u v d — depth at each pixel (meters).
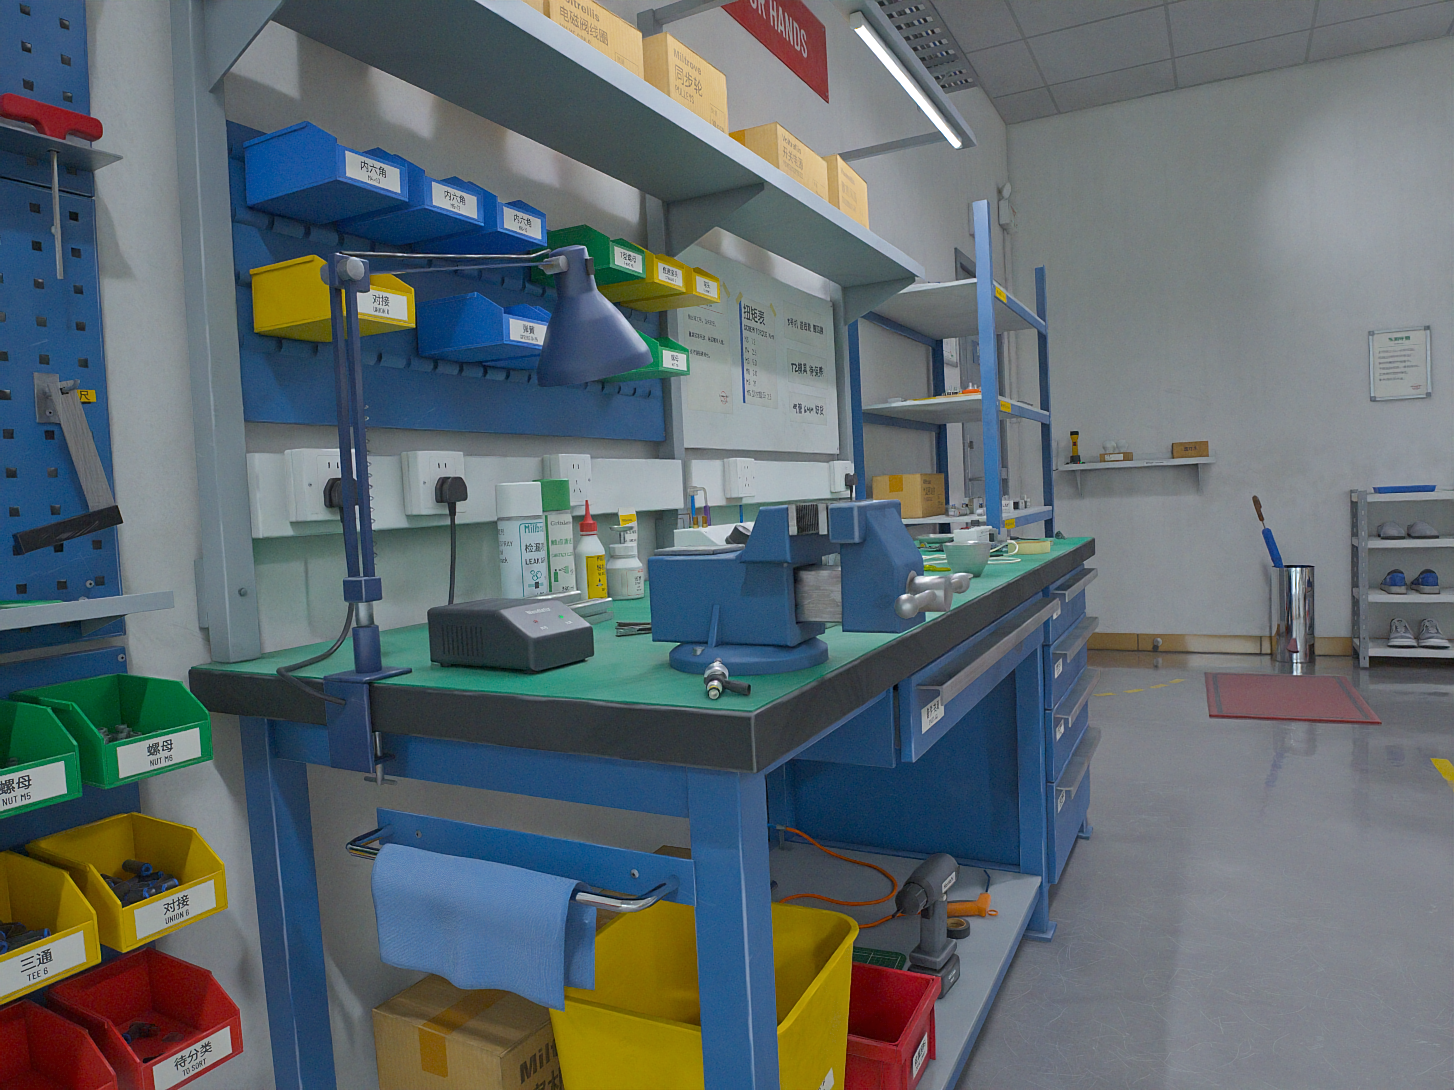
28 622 0.798
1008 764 2.043
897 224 3.462
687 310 2.021
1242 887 2.162
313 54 1.226
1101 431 5.212
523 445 1.594
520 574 1.315
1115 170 5.075
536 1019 1.120
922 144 2.641
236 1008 0.908
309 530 1.129
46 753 0.807
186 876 0.930
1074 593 2.072
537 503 1.329
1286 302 4.737
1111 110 5.060
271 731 1.044
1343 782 2.836
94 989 0.931
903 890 1.472
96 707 0.944
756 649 0.852
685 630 0.897
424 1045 1.107
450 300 1.286
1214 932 1.957
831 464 2.607
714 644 0.867
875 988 1.398
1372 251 4.541
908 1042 1.212
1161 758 3.201
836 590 0.842
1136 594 5.185
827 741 1.151
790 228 2.130
